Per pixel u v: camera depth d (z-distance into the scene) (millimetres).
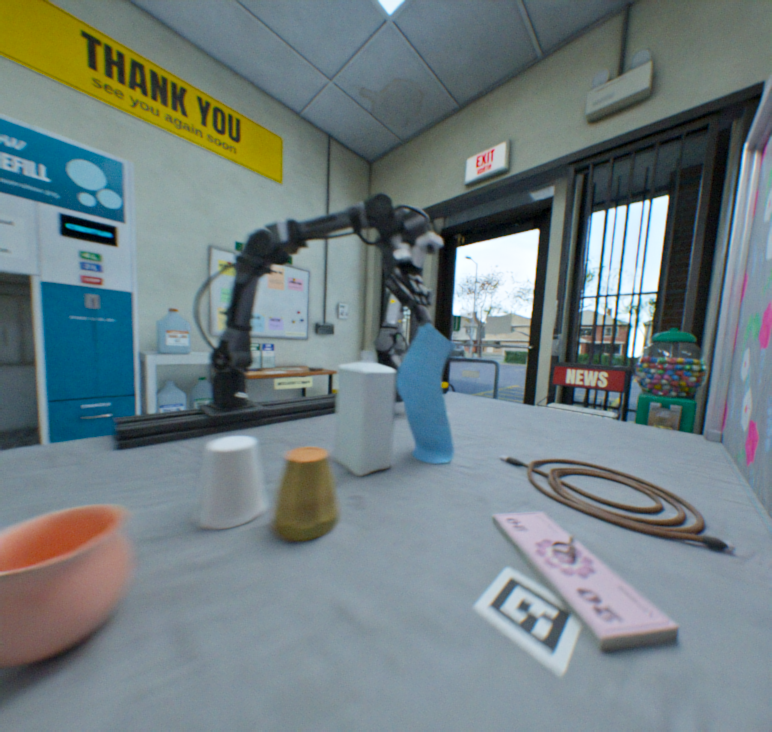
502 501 410
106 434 1277
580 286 1683
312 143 2557
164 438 573
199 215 1997
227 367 657
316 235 640
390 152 2851
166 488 404
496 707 174
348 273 2978
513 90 2012
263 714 166
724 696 185
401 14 1668
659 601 254
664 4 1477
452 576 272
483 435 717
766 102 583
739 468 568
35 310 1100
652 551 319
